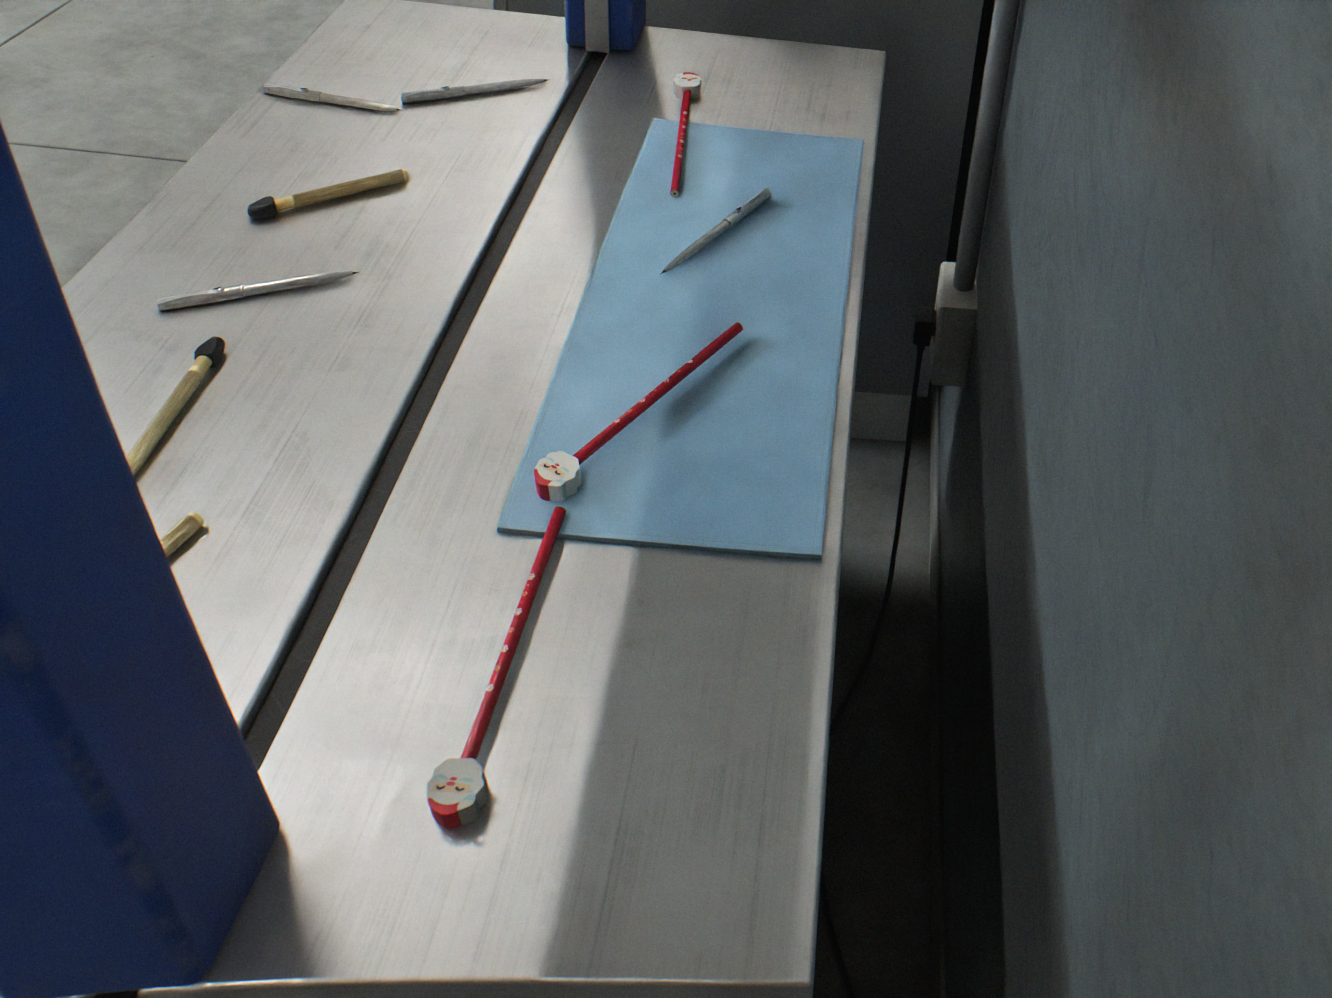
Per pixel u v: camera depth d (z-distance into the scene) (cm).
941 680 133.2
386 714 53.6
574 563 64.0
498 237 88.3
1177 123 52.2
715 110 108.6
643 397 75.9
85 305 71.7
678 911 48.8
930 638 147.5
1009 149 116.2
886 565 157.8
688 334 82.0
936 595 144.1
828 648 62.9
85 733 34.4
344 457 66.4
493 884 48.0
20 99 203.9
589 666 58.6
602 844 50.7
